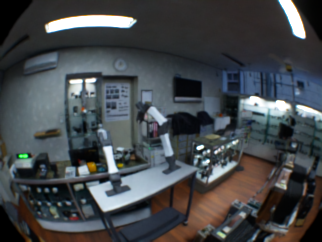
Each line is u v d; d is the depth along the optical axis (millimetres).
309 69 994
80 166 1152
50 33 934
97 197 824
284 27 559
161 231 1213
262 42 1351
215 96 4133
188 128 3138
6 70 632
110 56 2275
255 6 559
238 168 2950
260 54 1891
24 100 1382
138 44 2313
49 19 579
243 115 2728
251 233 295
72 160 1150
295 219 563
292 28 408
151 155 2743
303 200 734
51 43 1261
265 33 1030
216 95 4156
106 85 2600
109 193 883
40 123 1711
